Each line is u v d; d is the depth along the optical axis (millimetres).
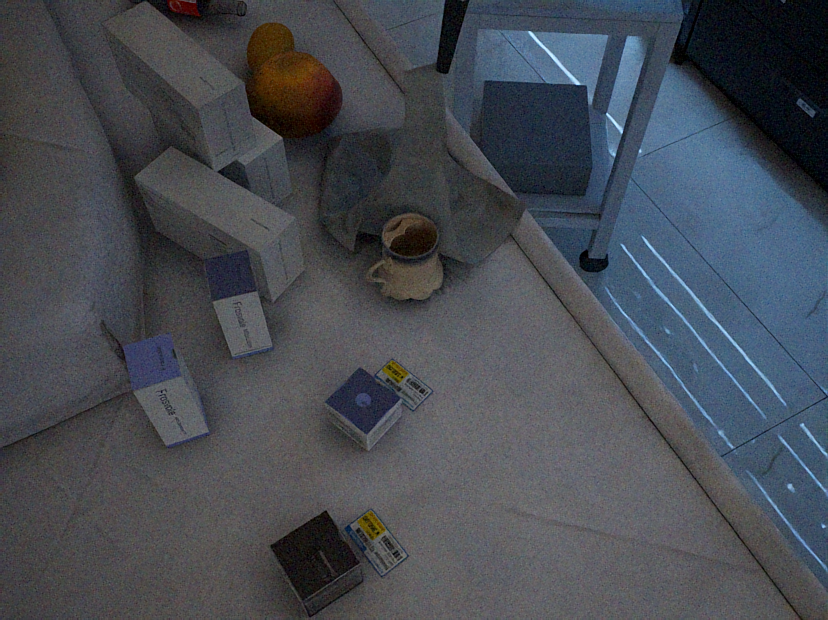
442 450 984
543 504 949
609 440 993
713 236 2126
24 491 951
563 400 1021
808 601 878
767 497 1747
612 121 2347
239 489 955
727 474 945
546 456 981
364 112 1290
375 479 964
